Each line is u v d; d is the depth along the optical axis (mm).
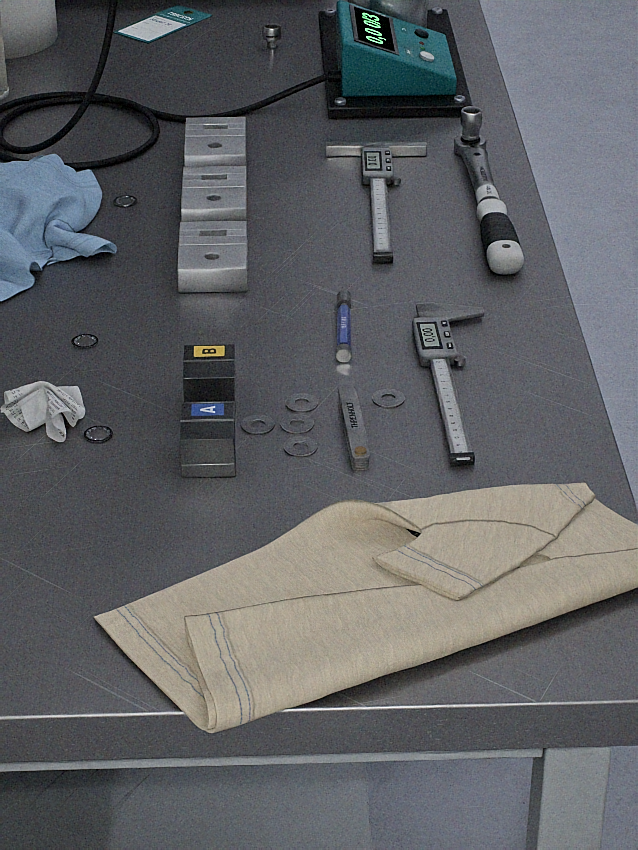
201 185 1713
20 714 1141
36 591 1243
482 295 1585
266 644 1177
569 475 1356
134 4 2180
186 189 1706
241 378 1472
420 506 1288
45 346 1515
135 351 1508
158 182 1774
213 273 1580
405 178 1780
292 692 1132
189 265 1582
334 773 2100
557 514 1288
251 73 2001
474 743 1164
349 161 1812
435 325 1518
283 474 1359
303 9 2164
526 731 1160
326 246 1662
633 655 1186
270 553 1268
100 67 1736
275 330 1536
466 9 2163
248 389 1458
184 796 2070
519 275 1615
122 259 1642
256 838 2015
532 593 1209
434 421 1418
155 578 1255
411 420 1419
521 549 1256
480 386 1461
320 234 1682
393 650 1160
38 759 1159
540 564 1246
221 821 2037
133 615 1213
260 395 1450
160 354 1504
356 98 1913
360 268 1627
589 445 1390
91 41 2081
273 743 1158
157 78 1990
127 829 2027
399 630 1177
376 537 1283
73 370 1483
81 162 1796
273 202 1737
